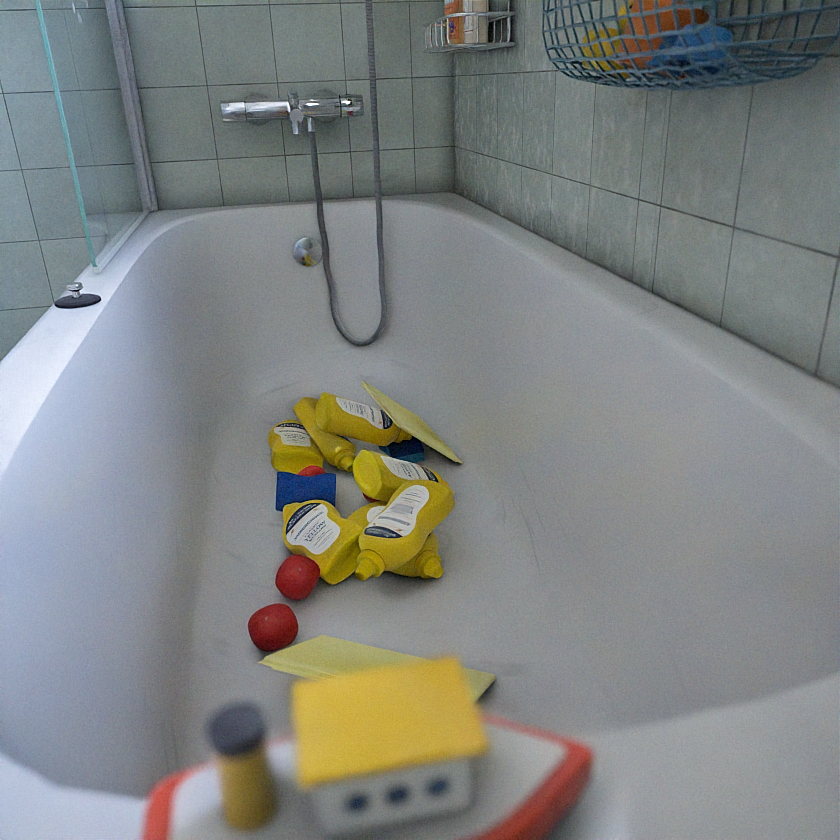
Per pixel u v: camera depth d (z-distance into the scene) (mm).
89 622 685
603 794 282
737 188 739
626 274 992
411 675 254
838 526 503
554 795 250
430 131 1756
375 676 255
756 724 310
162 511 1071
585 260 1091
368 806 231
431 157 1780
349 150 1738
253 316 1721
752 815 272
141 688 791
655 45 707
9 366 754
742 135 722
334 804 228
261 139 1691
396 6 1638
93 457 799
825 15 602
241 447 1533
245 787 231
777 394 621
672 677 762
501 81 1394
